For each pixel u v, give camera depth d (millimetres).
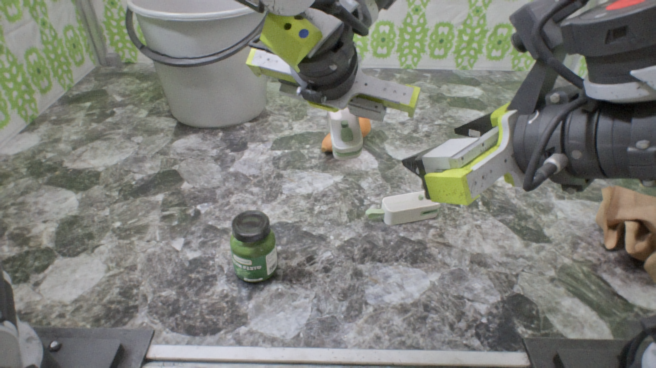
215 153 799
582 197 711
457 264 587
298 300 534
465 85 1066
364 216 663
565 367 405
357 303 532
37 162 765
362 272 572
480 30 1082
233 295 538
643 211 587
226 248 603
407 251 605
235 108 851
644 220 589
